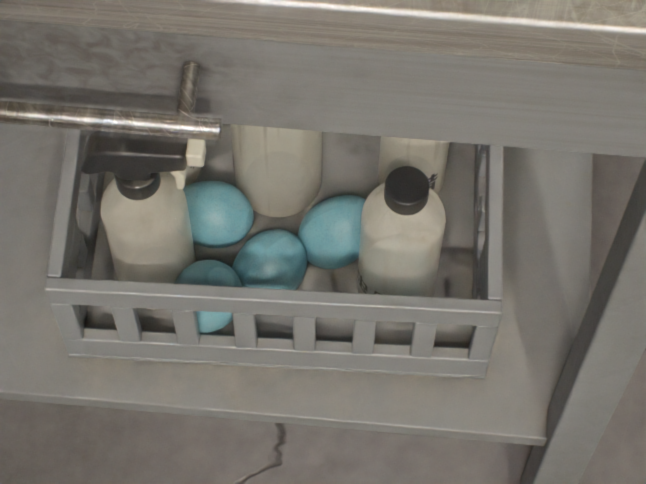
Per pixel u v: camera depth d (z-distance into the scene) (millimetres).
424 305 1242
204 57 846
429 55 824
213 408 1363
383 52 826
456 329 1381
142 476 1544
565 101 853
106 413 1572
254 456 1553
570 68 824
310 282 1400
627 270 1022
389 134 901
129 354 1360
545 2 754
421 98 863
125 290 1246
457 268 1406
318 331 1379
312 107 882
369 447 1558
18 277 1416
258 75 857
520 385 1373
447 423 1358
